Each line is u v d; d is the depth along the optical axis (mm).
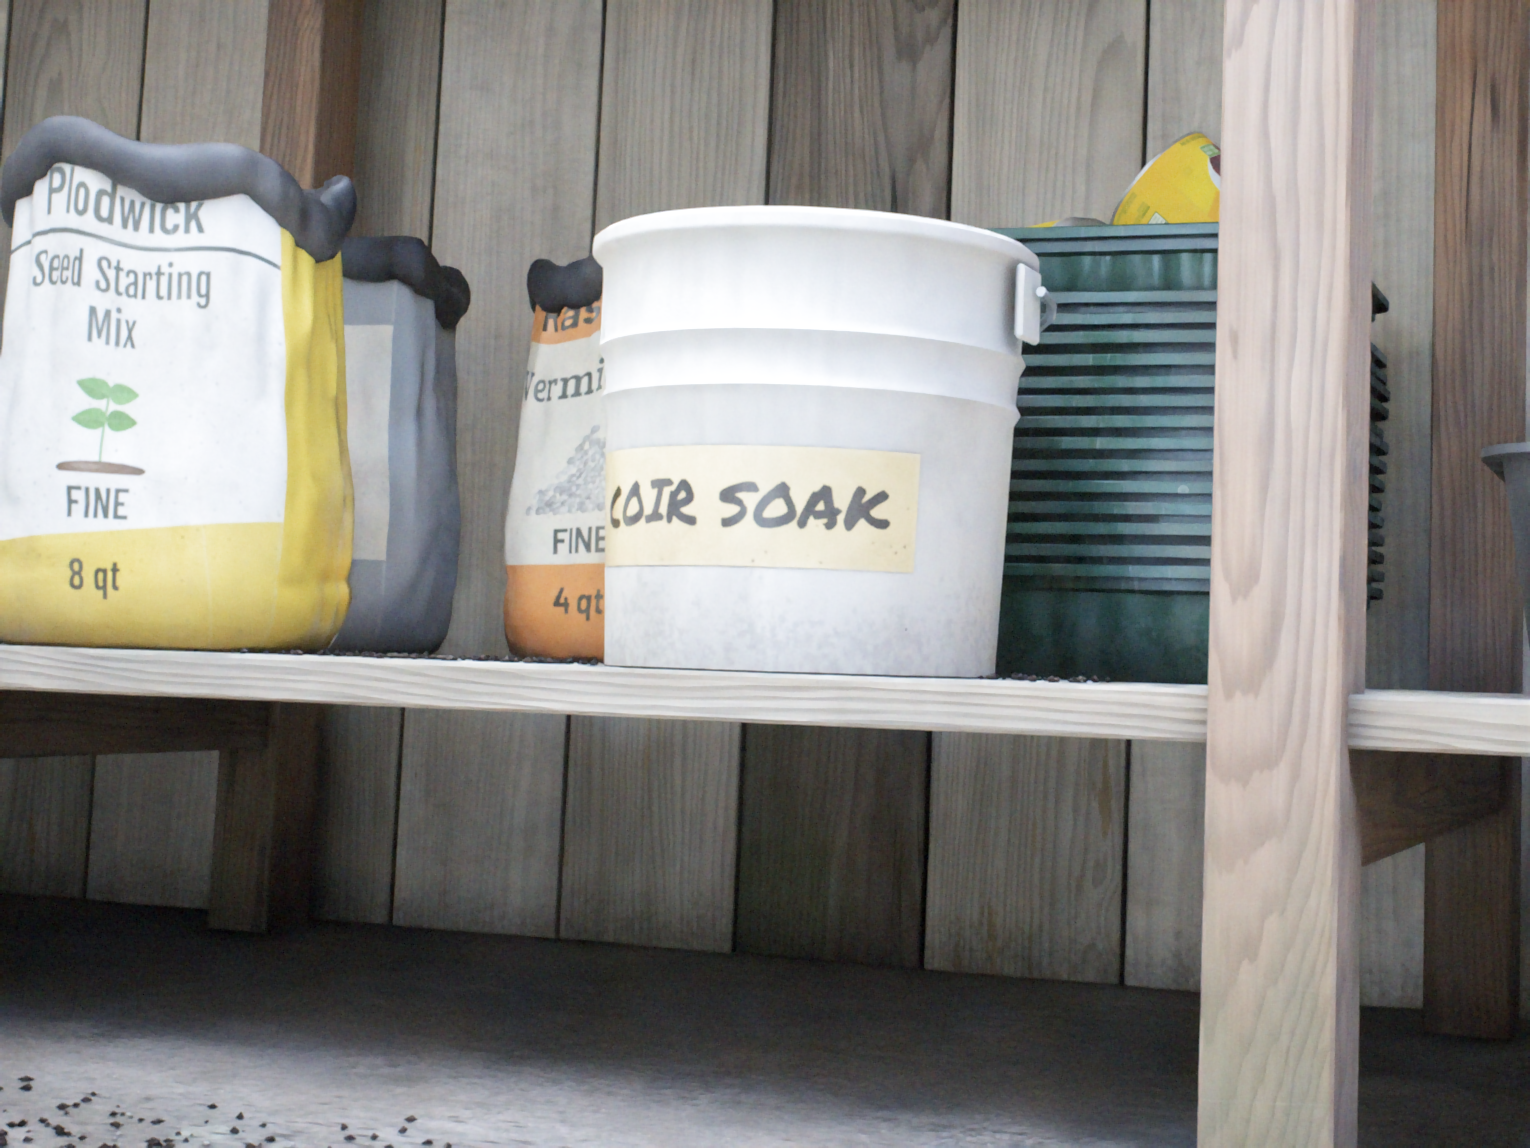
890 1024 1285
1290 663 832
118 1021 1209
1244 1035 824
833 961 1540
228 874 1604
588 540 1309
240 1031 1191
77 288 1125
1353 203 851
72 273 1129
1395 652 1431
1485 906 1309
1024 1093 1091
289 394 1134
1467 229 1353
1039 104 1552
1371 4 887
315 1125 965
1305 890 822
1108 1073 1152
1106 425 1165
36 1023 1195
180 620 1105
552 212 1675
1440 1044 1278
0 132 1864
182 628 1106
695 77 1646
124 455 1111
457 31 1720
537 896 1620
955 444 997
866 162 1592
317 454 1146
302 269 1151
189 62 1803
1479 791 1231
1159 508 1153
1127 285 1182
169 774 1739
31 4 1865
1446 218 1358
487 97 1704
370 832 1673
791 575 964
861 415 972
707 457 974
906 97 1587
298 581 1131
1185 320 1159
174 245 1125
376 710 1682
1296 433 841
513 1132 964
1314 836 823
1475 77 1361
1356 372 856
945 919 1514
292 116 1653
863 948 1532
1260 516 842
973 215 1560
